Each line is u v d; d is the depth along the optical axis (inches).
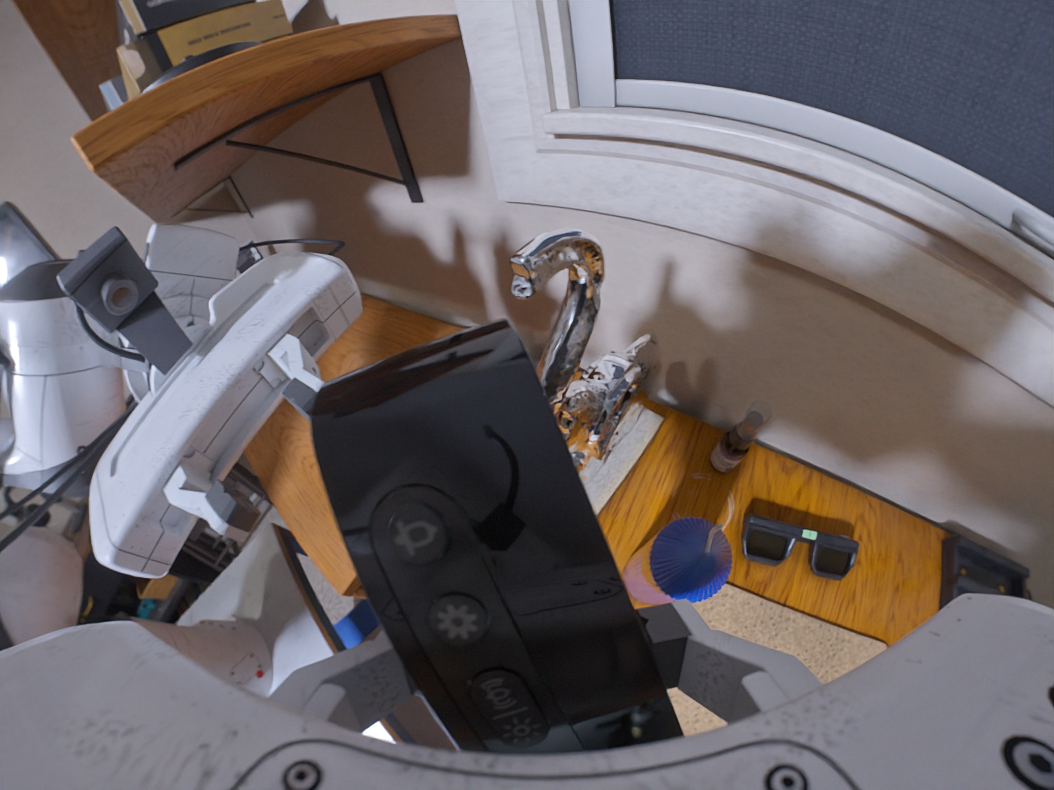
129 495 2.76
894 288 5.27
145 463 3.12
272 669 11.54
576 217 11.19
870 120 3.81
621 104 7.62
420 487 2.07
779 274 8.15
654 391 16.25
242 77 3.20
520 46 6.40
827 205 5.48
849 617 7.56
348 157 14.41
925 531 8.07
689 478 13.05
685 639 2.13
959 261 3.50
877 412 8.41
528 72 7.01
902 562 7.84
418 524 1.98
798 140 5.02
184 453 3.55
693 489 12.72
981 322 3.61
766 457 12.81
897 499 9.75
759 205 6.74
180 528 3.60
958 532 7.44
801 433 11.86
